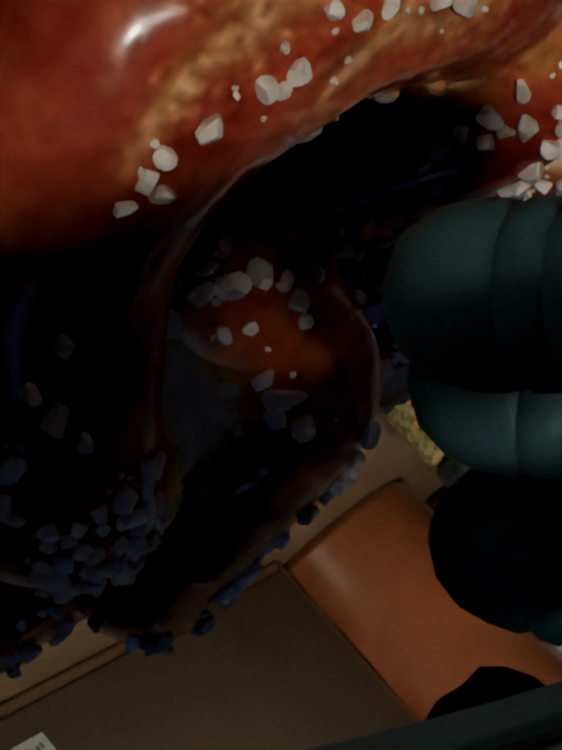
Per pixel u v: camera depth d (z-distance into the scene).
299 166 0.172
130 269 0.137
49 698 0.406
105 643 0.432
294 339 0.170
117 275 0.136
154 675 0.440
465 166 0.169
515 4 0.148
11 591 0.212
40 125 0.127
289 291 0.168
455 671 0.531
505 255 0.097
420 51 0.142
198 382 0.171
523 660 0.539
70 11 0.125
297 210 0.174
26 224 0.131
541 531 0.130
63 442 0.145
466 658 0.533
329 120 0.142
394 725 0.499
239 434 0.179
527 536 0.130
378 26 0.135
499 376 0.101
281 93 0.132
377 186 0.172
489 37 0.149
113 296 0.138
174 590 0.203
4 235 0.131
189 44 0.126
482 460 0.121
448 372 0.102
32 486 0.147
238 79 0.129
